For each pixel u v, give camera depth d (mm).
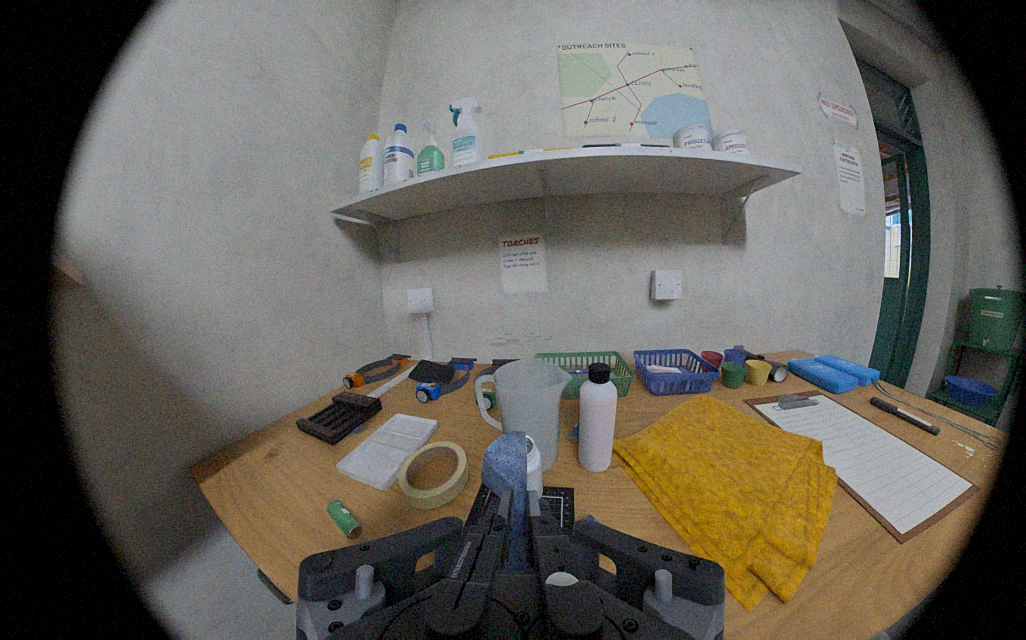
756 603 68
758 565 90
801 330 507
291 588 74
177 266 148
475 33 485
